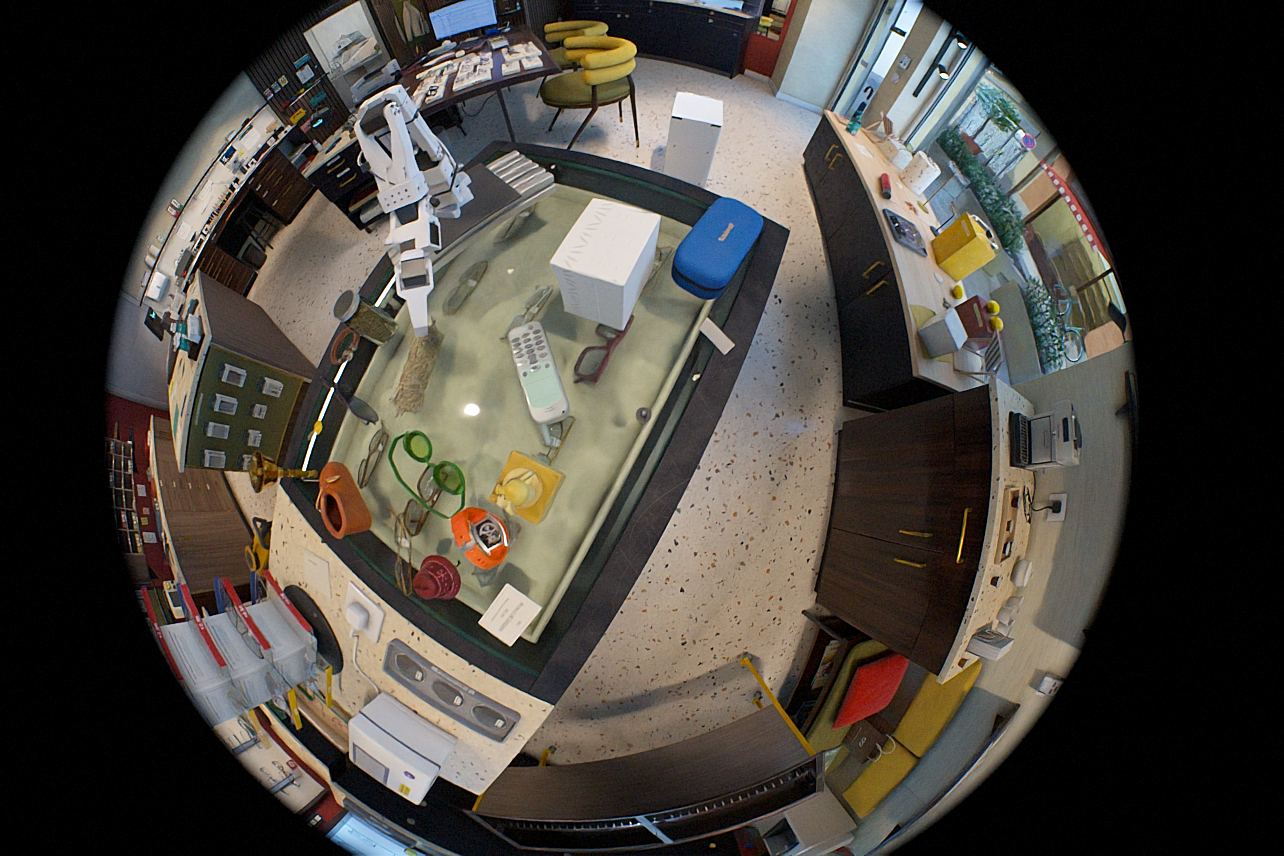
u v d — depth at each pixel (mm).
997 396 402
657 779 518
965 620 332
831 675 753
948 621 393
